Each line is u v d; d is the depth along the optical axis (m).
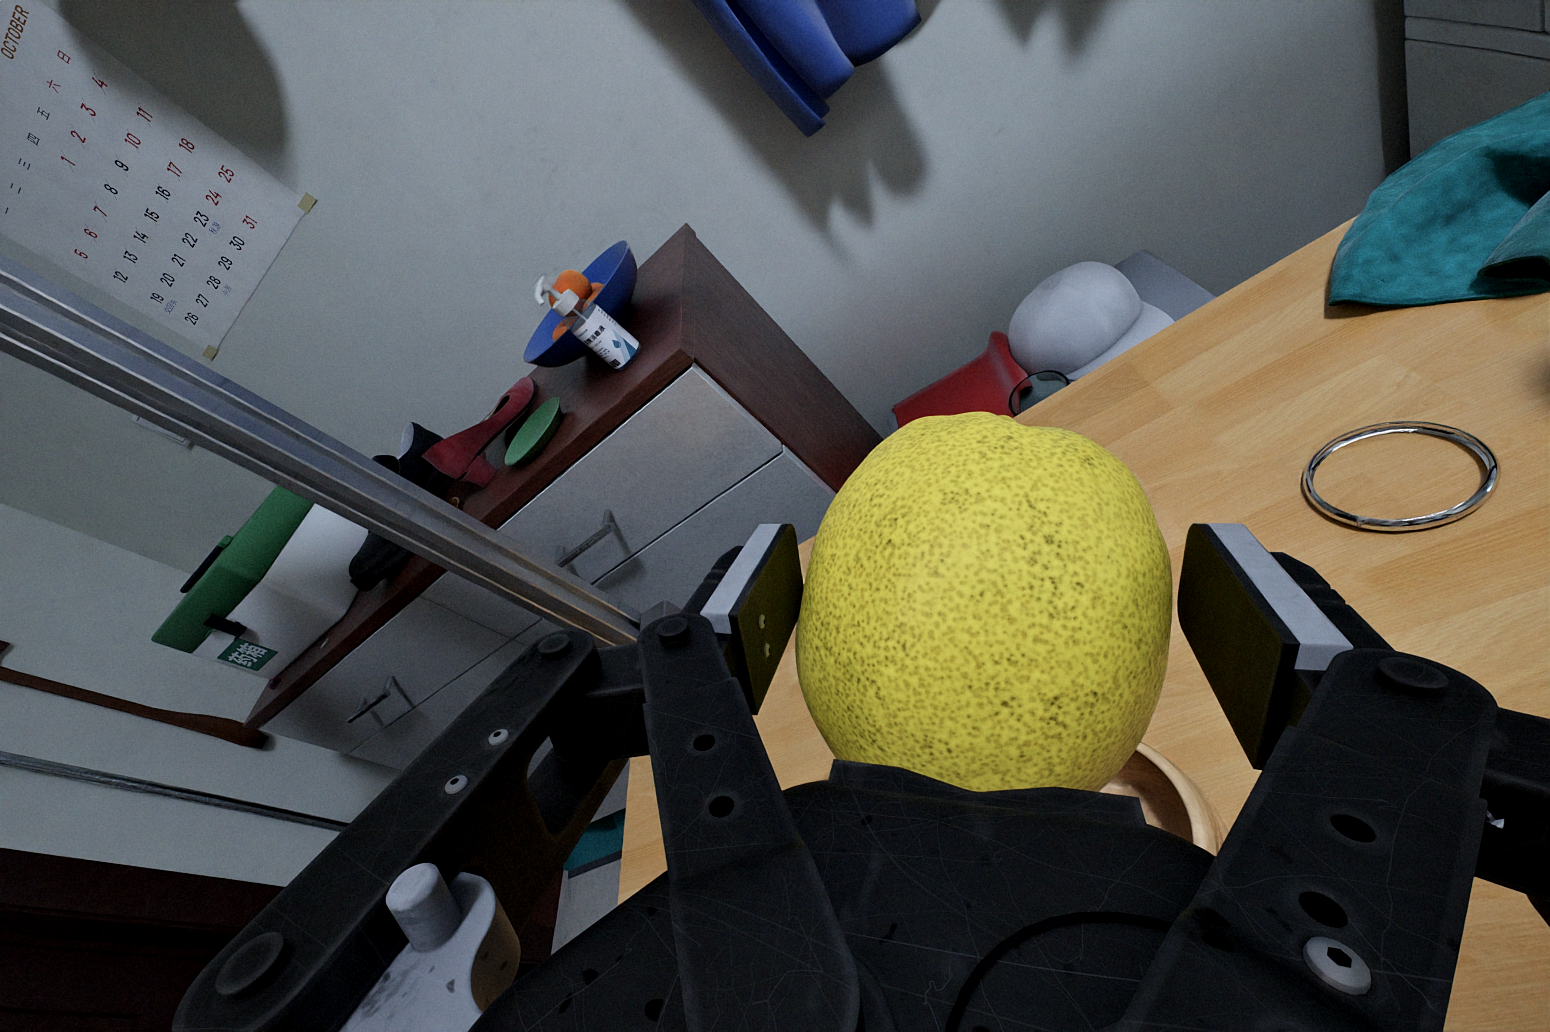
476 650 0.966
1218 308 0.460
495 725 0.082
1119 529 0.102
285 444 0.472
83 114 0.792
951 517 0.105
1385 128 0.909
